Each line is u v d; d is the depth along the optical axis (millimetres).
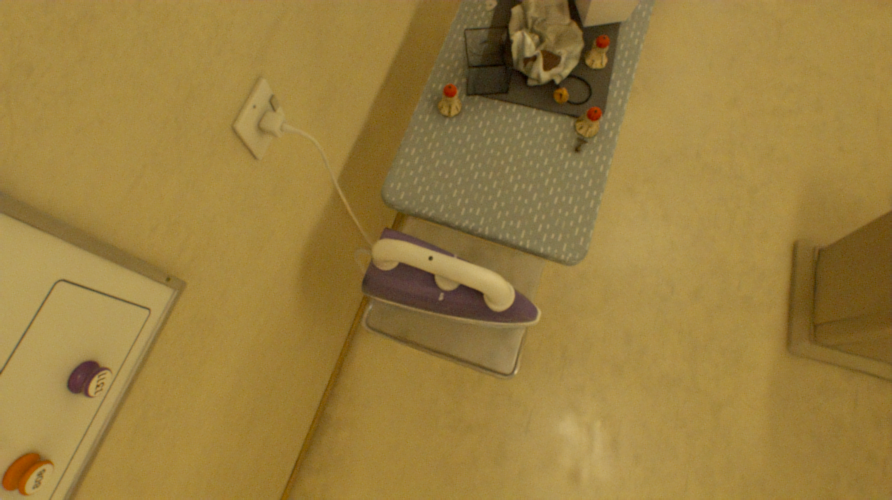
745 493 1449
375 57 1016
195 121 550
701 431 1503
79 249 438
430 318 756
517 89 868
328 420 1510
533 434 1499
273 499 1320
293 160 809
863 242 1413
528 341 1588
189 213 591
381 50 1036
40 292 414
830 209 1737
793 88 1896
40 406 451
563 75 854
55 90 383
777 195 1753
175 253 590
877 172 1783
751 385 1547
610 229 1710
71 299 447
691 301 1631
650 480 1460
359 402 1527
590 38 904
